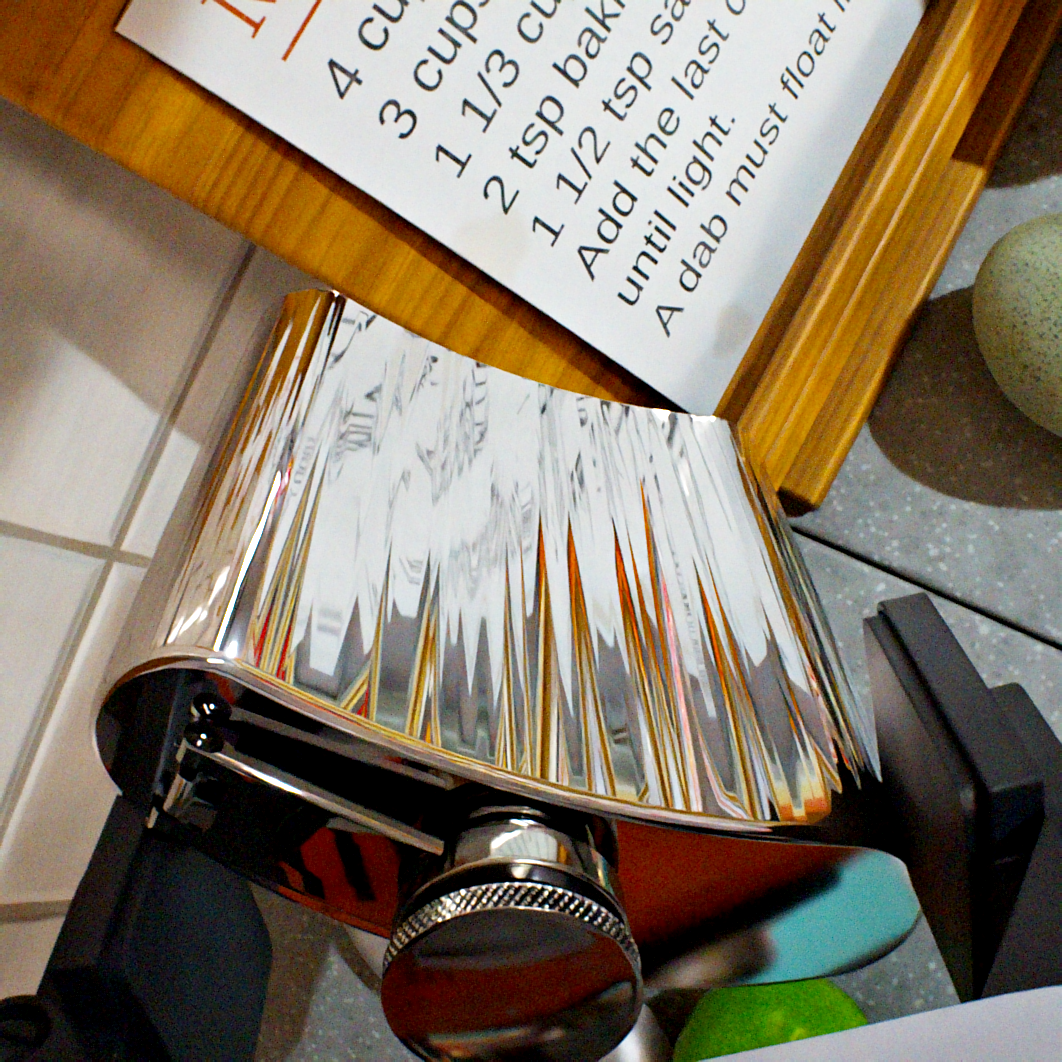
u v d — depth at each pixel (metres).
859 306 0.359
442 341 0.312
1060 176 0.374
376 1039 0.409
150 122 0.241
